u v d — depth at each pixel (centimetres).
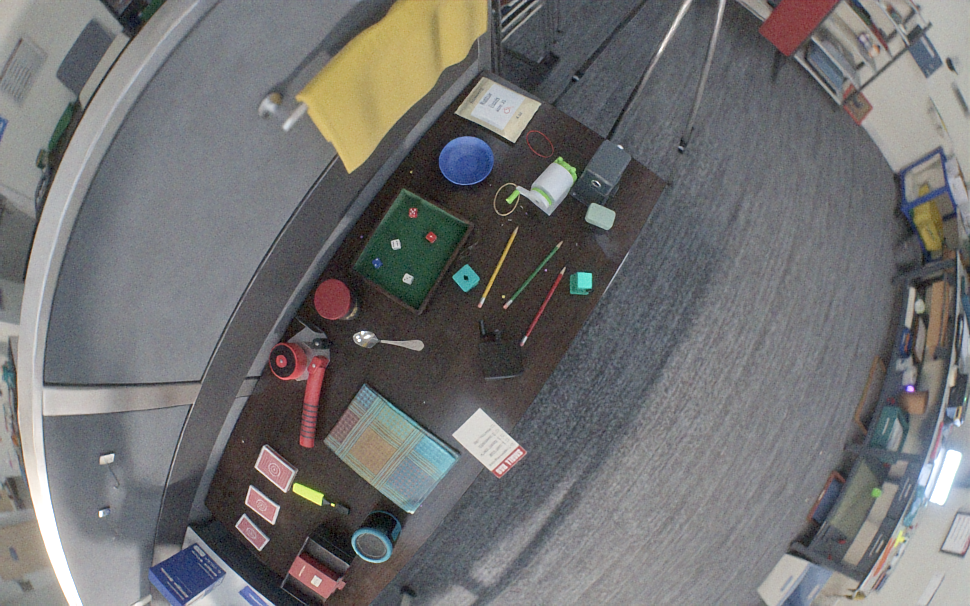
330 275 81.6
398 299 77.9
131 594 35.4
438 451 76.0
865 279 164.1
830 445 151.5
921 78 77.4
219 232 45.2
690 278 163.1
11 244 114.5
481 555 147.8
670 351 159.2
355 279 81.6
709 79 177.5
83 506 23.7
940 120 75.0
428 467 75.4
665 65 177.7
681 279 163.1
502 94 84.3
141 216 29.4
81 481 24.4
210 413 63.8
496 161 84.8
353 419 76.7
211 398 62.1
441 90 78.2
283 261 65.2
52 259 16.6
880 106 146.8
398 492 74.5
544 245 82.6
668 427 155.1
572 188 83.8
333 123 44.8
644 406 156.4
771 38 150.2
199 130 31.7
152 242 33.1
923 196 127.7
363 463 75.5
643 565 146.2
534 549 148.2
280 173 51.0
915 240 144.7
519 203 83.7
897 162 166.1
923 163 131.4
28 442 12.9
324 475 76.2
